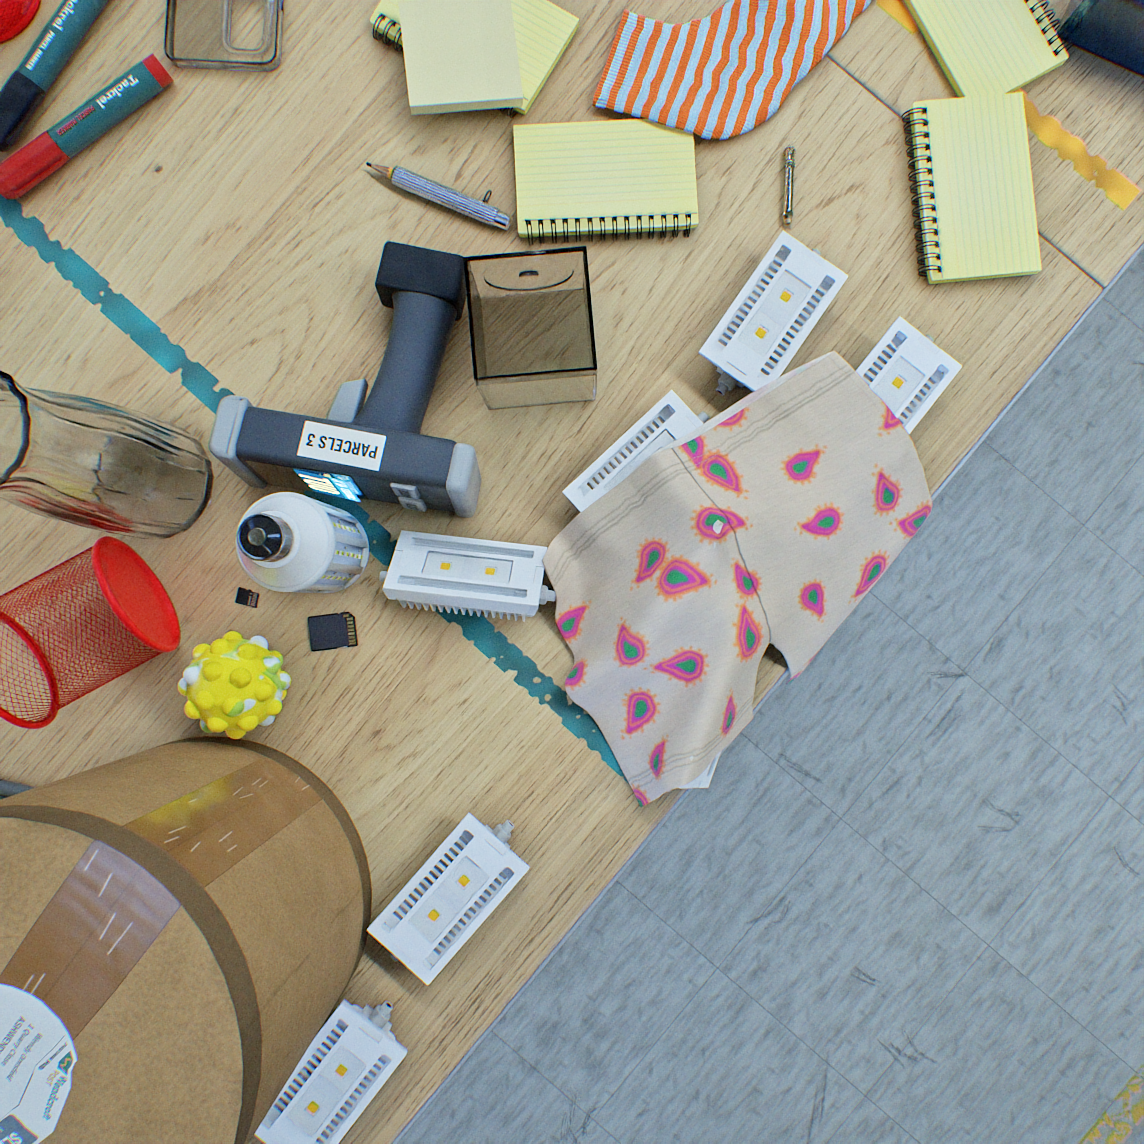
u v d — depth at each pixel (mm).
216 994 402
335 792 644
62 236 656
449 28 638
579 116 660
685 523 589
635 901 1492
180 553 649
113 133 659
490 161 659
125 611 569
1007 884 1496
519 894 642
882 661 1507
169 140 659
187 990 402
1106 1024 1489
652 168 650
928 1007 1489
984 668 1508
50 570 588
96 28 661
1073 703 1506
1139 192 660
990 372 656
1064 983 1491
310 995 500
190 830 461
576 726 646
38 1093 401
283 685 615
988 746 1503
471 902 612
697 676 602
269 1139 606
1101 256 659
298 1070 608
